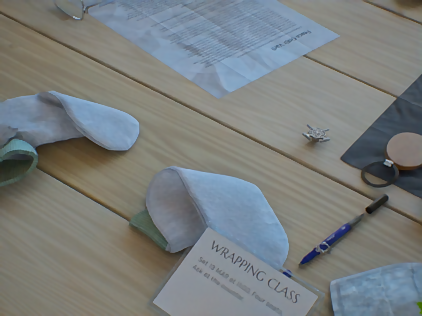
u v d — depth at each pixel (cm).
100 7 101.3
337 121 89.2
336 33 102.9
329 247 73.7
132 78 91.3
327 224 77.1
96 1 102.2
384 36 103.6
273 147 84.7
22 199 75.1
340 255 74.2
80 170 78.9
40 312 65.8
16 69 89.9
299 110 89.9
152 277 69.8
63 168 78.9
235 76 93.4
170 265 71.1
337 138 86.9
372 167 83.8
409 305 64.4
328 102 91.6
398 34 104.4
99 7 101.2
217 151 83.3
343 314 67.1
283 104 90.4
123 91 89.1
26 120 81.0
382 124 89.5
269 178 81.0
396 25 106.0
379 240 76.2
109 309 66.8
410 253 75.4
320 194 80.1
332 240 74.6
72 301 67.0
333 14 106.4
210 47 97.3
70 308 66.5
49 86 88.3
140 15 100.9
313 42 100.6
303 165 83.5
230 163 82.1
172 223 72.3
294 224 76.6
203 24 100.9
